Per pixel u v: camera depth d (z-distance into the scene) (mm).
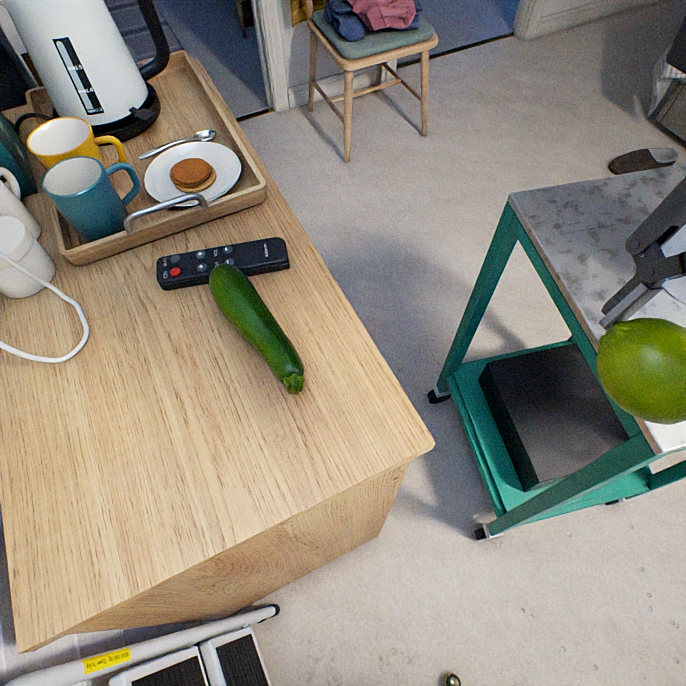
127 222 601
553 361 1115
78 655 545
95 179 636
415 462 1312
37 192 717
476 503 1252
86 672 471
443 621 1109
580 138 2058
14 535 458
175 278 599
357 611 1122
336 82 2189
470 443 1146
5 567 486
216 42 2522
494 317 1564
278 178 1935
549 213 694
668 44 2475
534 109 2173
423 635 1094
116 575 439
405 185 1905
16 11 619
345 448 502
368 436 509
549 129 2093
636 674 1048
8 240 564
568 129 2092
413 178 1927
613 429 1024
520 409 1052
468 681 1046
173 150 732
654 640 1081
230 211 679
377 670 1060
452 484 1279
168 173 720
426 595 1138
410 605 1128
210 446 504
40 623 418
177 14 2697
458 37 2524
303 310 596
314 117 2153
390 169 1957
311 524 621
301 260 639
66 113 732
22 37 655
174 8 2736
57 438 510
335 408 526
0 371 555
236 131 791
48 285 581
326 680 1051
